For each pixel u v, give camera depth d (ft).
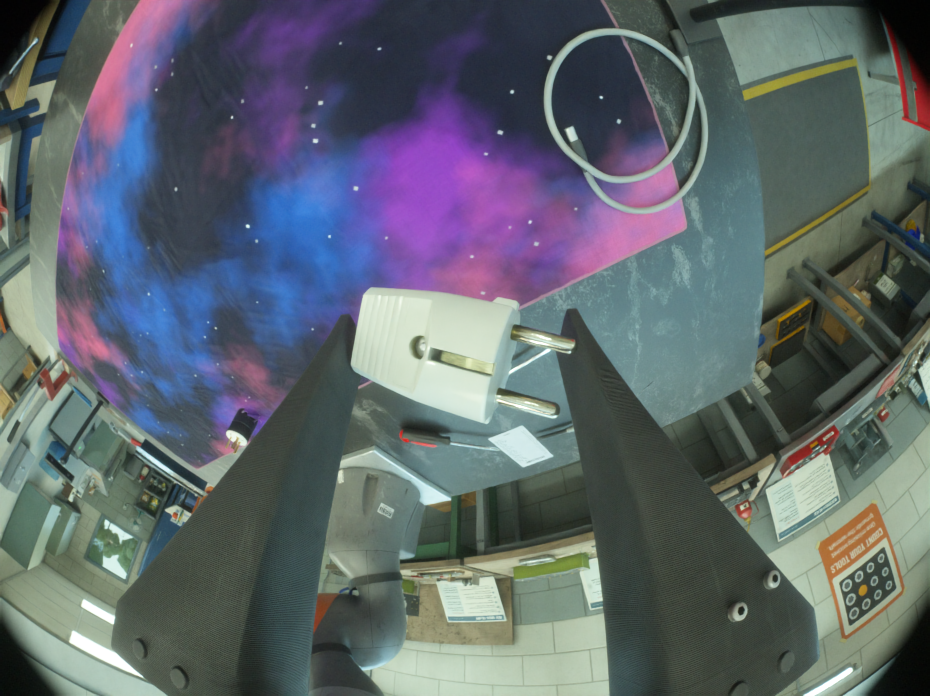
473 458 2.106
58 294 1.148
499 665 4.063
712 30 0.482
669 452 0.174
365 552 1.765
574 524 5.541
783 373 4.388
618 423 0.197
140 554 8.403
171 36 0.464
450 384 0.249
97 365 1.664
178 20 0.427
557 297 1.276
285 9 0.536
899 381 1.716
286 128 0.826
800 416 3.680
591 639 3.677
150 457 2.596
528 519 6.221
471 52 0.698
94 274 1.101
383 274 1.212
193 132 0.765
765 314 4.562
